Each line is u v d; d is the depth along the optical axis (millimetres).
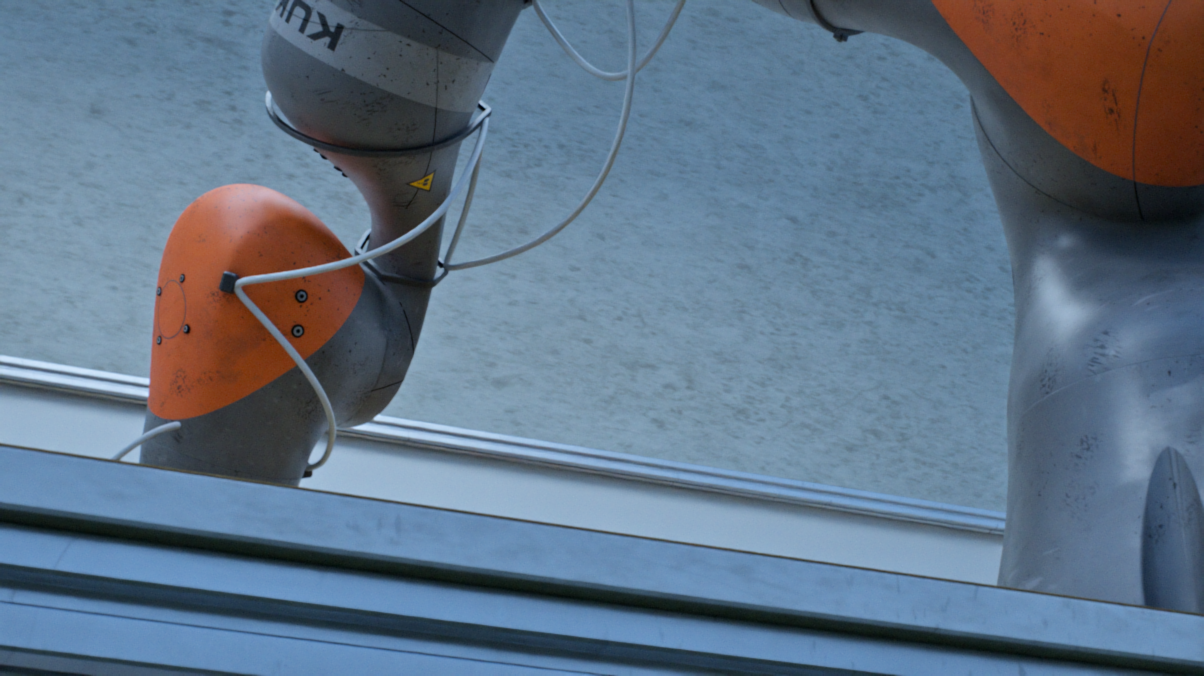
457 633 823
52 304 2303
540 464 2372
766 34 2836
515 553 825
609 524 2383
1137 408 1093
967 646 902
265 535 788
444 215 1484
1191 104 1148
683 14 2794
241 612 795
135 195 2390
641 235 2637
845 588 876
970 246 2837
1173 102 1149
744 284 2670
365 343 1478
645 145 2690
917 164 2854
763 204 2728
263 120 2490
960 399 2735
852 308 2722
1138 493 1068
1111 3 1140
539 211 2592
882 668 880
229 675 775
